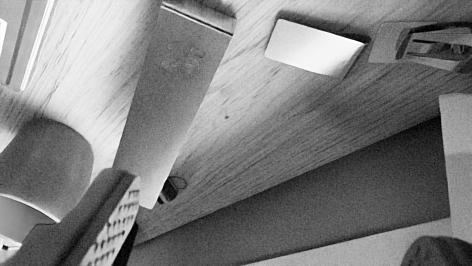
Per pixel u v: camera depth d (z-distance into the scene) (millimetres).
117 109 323
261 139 306
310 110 268
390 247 233
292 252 315
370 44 218
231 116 294
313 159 309
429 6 193
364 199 279
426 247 96
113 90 305
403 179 260
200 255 429
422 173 250
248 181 358
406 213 247
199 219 467
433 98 235
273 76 253
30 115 363
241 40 237
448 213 225
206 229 443
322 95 255
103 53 276
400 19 202
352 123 268
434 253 92
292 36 220
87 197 97
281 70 248
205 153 340
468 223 123
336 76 231
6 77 277
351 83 242
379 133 269
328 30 217
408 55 213
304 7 210
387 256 232
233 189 375
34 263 74
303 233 314
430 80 226
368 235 263
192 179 380
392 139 282
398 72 227
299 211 329
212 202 406
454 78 221
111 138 359
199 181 379
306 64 232
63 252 78
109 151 378
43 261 75
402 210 250
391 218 254
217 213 439
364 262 243
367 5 201
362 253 247
